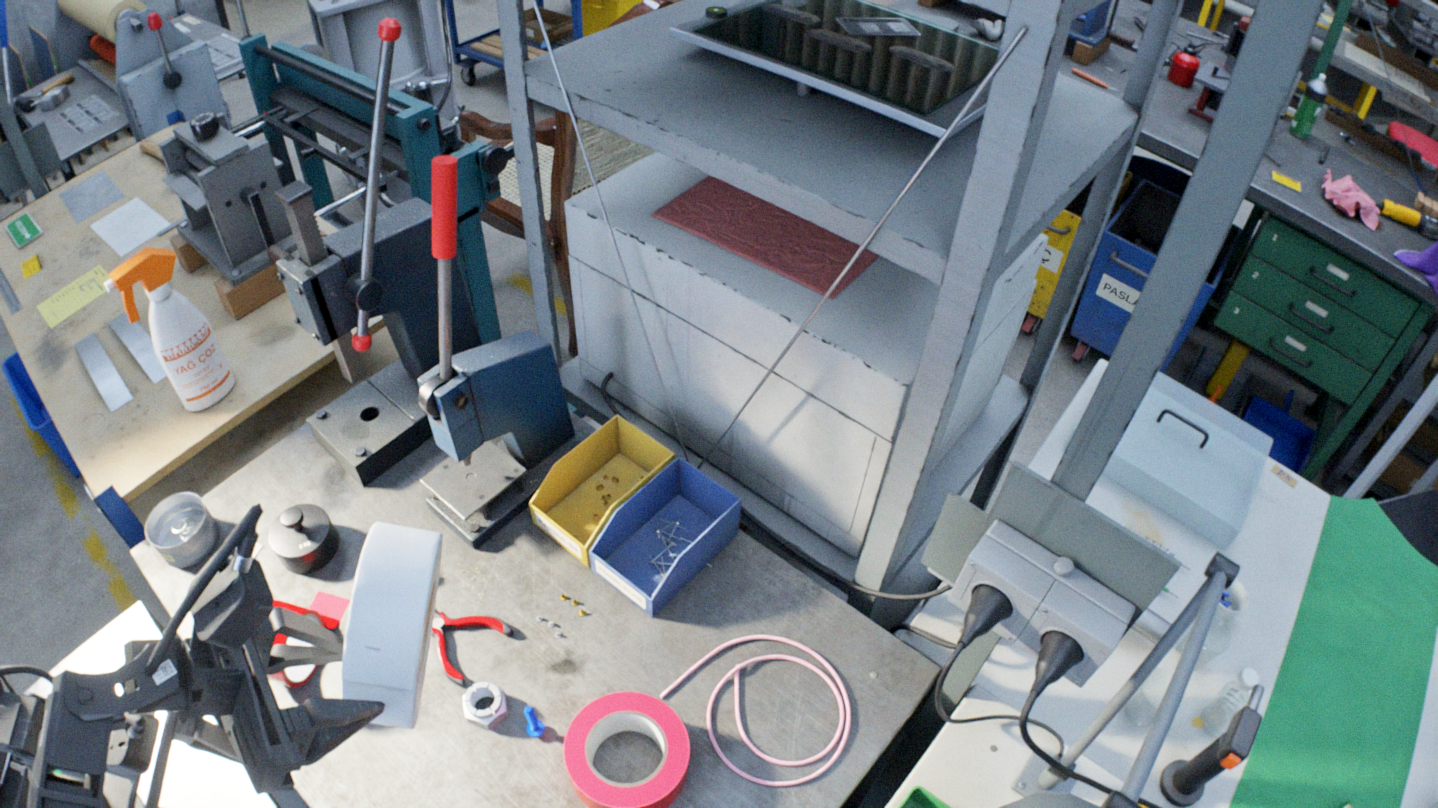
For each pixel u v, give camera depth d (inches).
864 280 36.79
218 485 42.74
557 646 37.34
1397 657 38.39
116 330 47.58
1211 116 76.99
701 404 42.88
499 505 41.37
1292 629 39.98
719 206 40.27
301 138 65.42
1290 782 34.17
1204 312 99.65
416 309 41.22
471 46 140.57
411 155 56.34
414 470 43.79
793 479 41.28
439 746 33.93
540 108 140.52
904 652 37.44
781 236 38.72
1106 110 34.98
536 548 40.79
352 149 64.89
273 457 44.13
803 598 39.29
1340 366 72.94
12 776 27.96
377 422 43.62
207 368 42.34
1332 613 40.53
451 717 34.84
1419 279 61.03
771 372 35.52
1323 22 129.69
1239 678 38.09
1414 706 36.29
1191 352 102.71
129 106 67.02
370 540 23.19
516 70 34.87
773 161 29.93
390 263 38.29
